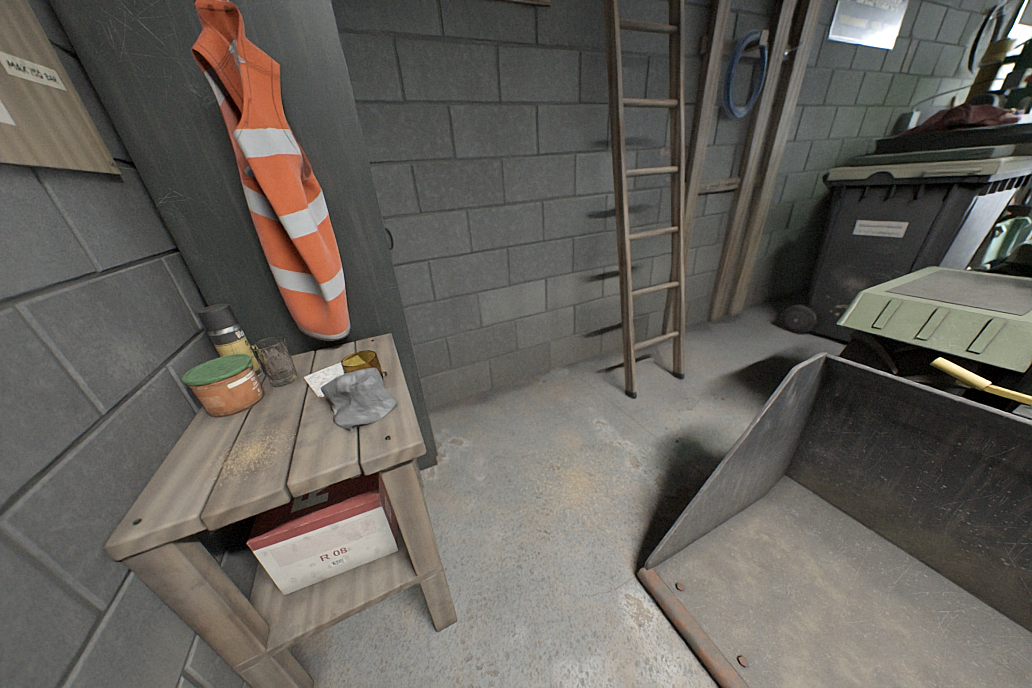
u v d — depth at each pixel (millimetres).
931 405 755
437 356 1684
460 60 1246
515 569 1010
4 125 469
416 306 1541
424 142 1299
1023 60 2260
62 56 630
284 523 691
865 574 892
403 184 1324
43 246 492
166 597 525
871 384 844
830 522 995
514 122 1410
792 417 956
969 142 1578
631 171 1442
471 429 1607
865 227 1795
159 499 520
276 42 744
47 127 539
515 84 1356
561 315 1920
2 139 461
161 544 483
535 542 1080
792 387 874
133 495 529
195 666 559
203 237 819
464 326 1683
